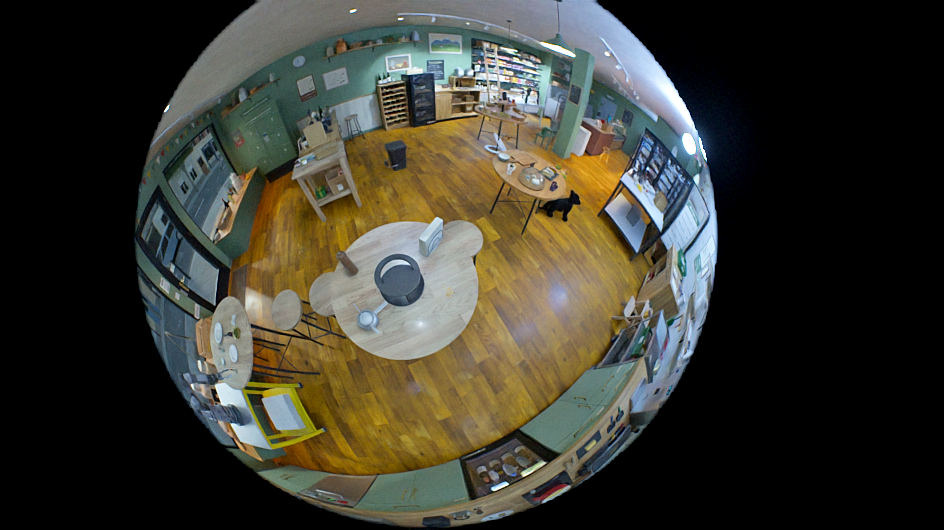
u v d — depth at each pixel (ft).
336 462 2.089
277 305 3.448
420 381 4.383
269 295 5.942
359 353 4.892
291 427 2.226
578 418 1.592
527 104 12.233
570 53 2.015
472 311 2.506
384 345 2.278
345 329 2.403
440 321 2.455
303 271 6.617
